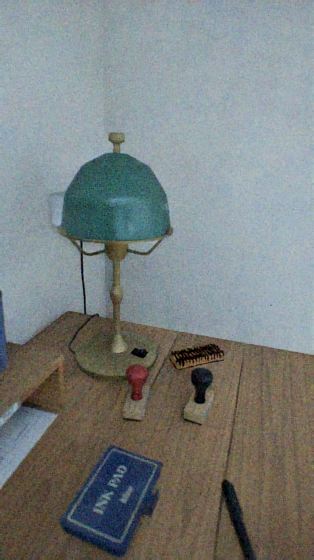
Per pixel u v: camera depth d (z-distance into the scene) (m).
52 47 0.661
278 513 0.375
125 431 0.478
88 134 0.835
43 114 0.663
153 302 1.015
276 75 0.756
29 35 0.597
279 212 0.840
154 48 0.811
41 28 0.624
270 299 0.911
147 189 0.501
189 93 0.818
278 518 0.369
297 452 0.454
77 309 0.899
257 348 0.697
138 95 0.854
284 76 0.752
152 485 0.385
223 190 0.863
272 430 0.489
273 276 0.891
